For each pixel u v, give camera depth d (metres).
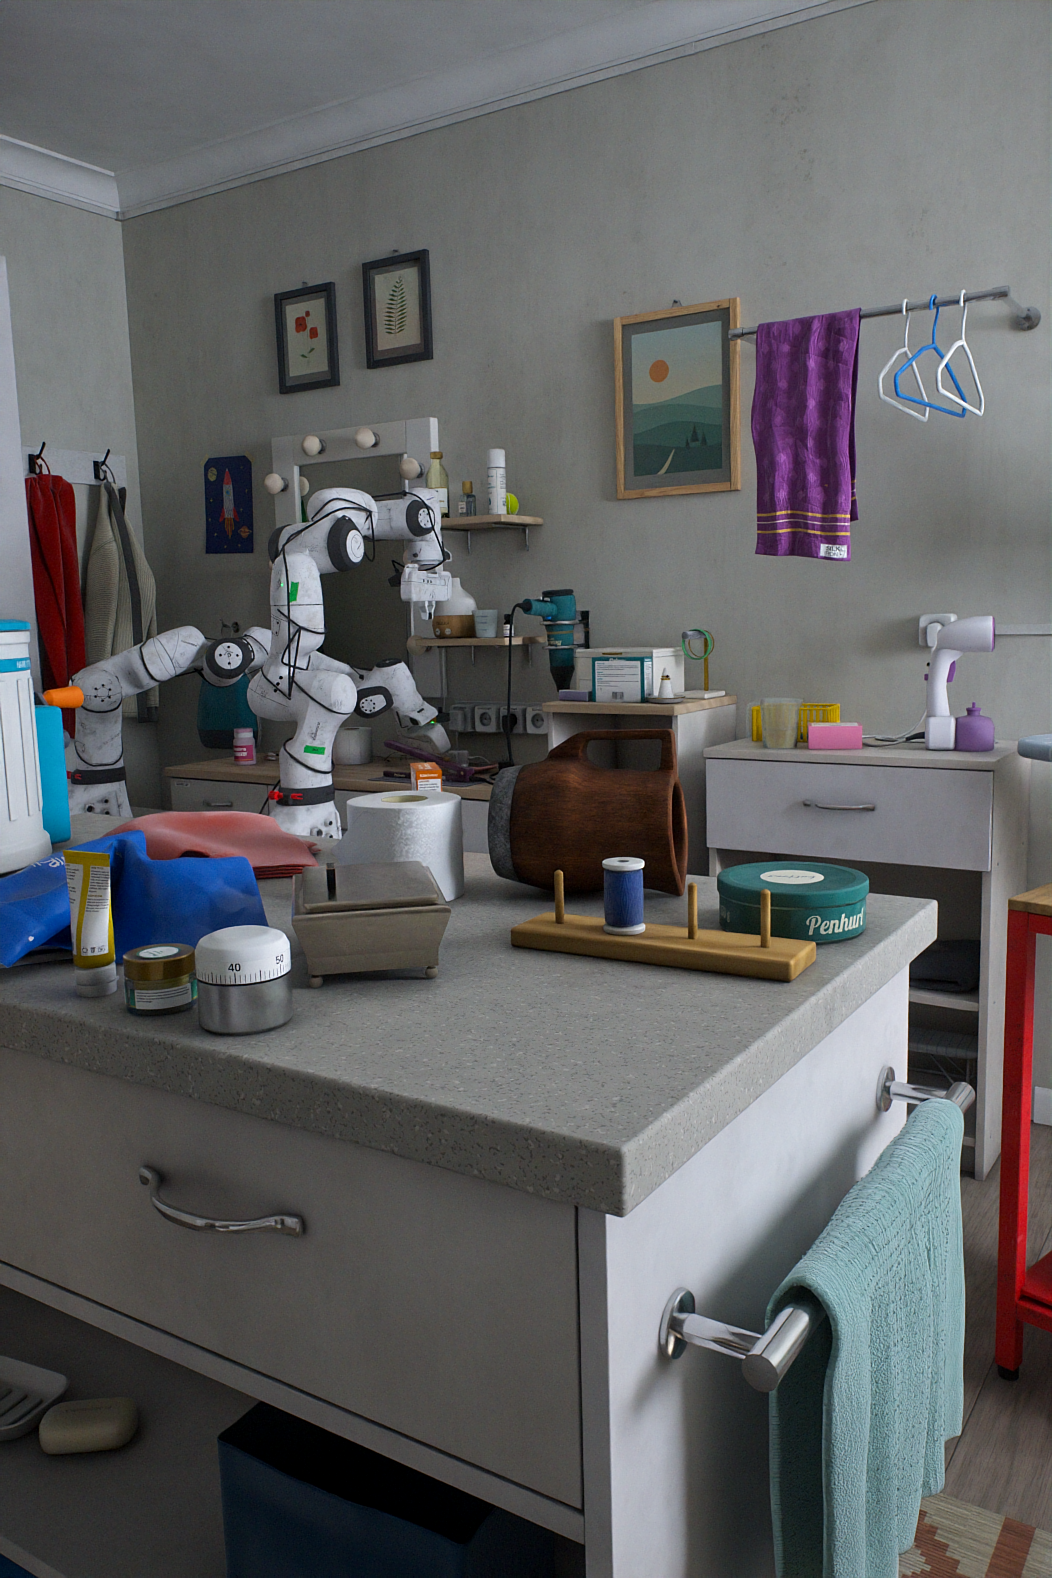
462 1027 0.819
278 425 3.761
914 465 2.760
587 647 3.269
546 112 3.134
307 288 3.604
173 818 1.420
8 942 0.957
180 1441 1.172
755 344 2.736
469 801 2.994
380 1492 1.065
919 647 2.808
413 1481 1.045
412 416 3.486
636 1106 0.682
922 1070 2.884
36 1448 1.168
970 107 2.600
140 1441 1.174
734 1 2.812
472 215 3.292
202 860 1.046
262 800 3.377
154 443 4.064
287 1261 0.801
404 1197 0.737
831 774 2.563
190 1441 1.172
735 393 2.943
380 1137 0.717
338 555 2.602
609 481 3.177
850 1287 0.758
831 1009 0.891
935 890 2.850
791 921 0.987
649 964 0.951
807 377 2.564
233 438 3.870
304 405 3.695
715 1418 0.801
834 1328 0.732
